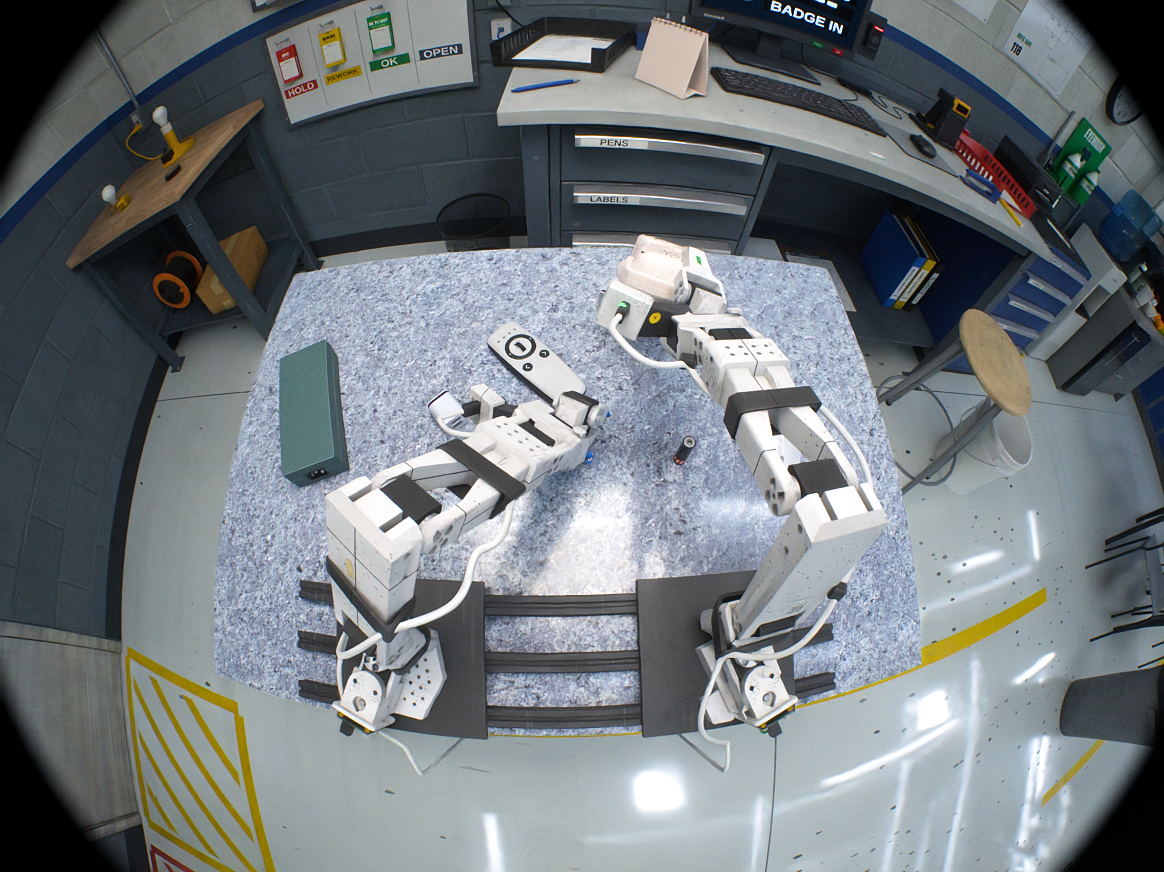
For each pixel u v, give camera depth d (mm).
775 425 280
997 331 839
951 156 798
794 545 206
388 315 572
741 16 720
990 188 680
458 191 1494
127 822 462
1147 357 1092
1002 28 448
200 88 698
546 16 798
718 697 361
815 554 200
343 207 1465
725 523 474
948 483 1339
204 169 771
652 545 462
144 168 807
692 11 730
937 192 663
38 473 581
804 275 640
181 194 682
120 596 974
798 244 1531
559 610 412
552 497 479
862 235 1636
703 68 614
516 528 464
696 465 500
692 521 474
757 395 267
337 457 449
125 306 990
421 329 563
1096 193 799
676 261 417
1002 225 673
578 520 470
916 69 797
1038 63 474
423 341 555
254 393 516
